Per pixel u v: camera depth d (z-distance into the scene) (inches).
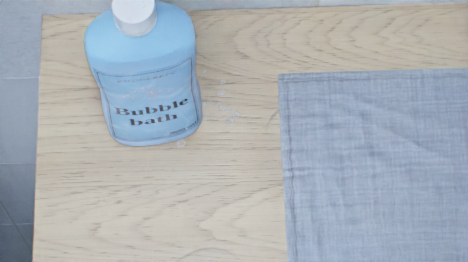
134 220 38.59
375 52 40.94
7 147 53.75
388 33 41.23
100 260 38.07
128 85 34.62
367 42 41.09
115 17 32.17
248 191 38.97
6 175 57.28
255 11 41.57
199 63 40.79
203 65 40.76
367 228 38.43
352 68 40.71
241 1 41.17
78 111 40.10
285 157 39.37
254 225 38.52
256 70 40.68
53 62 40.82
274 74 40.62
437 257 38.05
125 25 32.07
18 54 44.59
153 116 37.13
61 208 38.76
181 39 33.45
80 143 39.65
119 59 33.20
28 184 58.64
